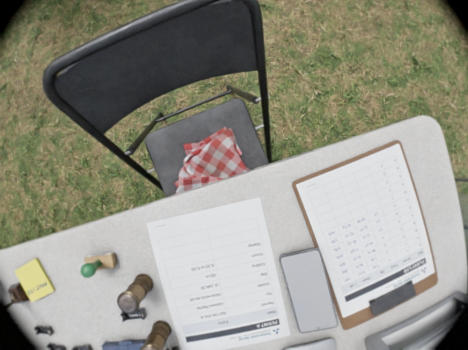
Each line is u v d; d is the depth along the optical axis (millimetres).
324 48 1165
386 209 421
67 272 425
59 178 1165
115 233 425
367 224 421
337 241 421
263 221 425
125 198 1165
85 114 477
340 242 421
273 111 1165
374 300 417
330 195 421
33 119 1165
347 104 1165
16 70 1165
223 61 506
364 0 1165
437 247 425
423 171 425
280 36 1165
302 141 1165
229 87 1067
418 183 425
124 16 1165
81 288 425
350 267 421
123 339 425
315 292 407
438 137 425
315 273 406
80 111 465
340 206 421
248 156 715
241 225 425
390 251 421
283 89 1165
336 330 425
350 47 1165
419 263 421
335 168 422
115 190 1165
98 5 1165
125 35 363
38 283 419
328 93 1165
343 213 421
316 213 421
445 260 425
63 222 1165
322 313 405
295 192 422
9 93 1165
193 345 425
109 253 416
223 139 677
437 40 1165
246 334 425
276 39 1165
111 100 489
